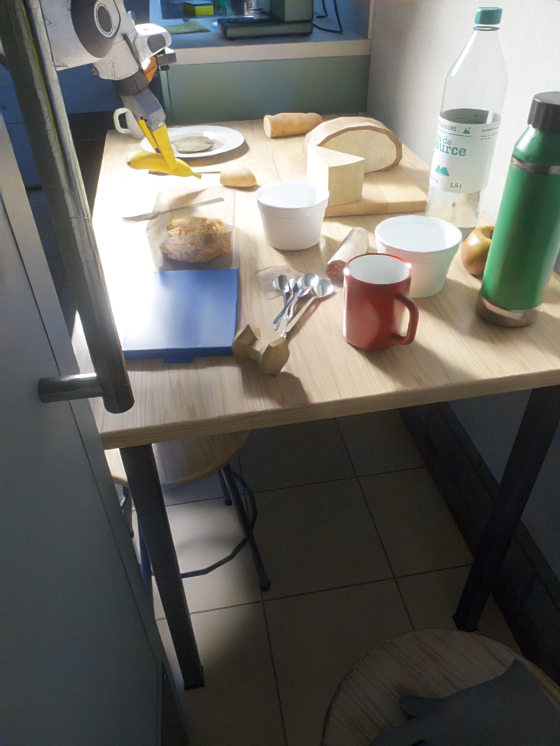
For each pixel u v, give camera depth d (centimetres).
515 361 67.4
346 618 119.6
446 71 115.3
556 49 82.0
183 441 98.0
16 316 36.2
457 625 117.2
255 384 64.9
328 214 100.5
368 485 147.5
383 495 144.9
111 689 50.3
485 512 122.6
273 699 107.4
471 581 107.9
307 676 110.5
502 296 70.4
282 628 118.1
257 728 103.6
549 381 66.9
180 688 109.2
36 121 28.2
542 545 101.8
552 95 59.9
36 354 39.4
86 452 50.1
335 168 95.3
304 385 64.6
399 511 140.9
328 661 112.7
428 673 67.2
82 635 43.2
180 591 88.3
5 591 30.0
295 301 77.6
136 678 61.7
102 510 54.2
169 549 81.2
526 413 81.9
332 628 117.9
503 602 118.3
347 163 95.8
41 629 34.7
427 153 128.8
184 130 139.2
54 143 29.0
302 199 95.1
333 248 91.4
